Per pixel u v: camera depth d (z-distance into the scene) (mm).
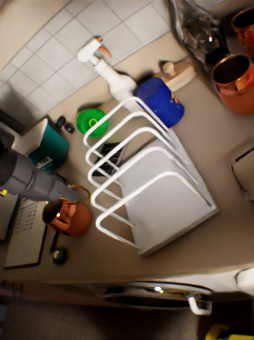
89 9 684
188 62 683
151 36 739
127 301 1057
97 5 673
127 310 1481
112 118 865
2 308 2241
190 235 463
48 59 838
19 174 512
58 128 1011
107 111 915
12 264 806
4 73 896
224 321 1097
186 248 454
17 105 1028
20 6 688
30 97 987
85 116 800
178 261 450
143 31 729
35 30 758
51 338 1725
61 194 570
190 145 577
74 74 883
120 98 714
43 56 829
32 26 746
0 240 937
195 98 646
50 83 924
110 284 830
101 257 577
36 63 854
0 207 954
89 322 1603
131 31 733
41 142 858
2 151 501
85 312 1672
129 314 1456
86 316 1647
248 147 474
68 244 677
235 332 888
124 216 598
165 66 683
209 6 635
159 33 728
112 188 678
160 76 809
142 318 1388
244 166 460
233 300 1083
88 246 624
